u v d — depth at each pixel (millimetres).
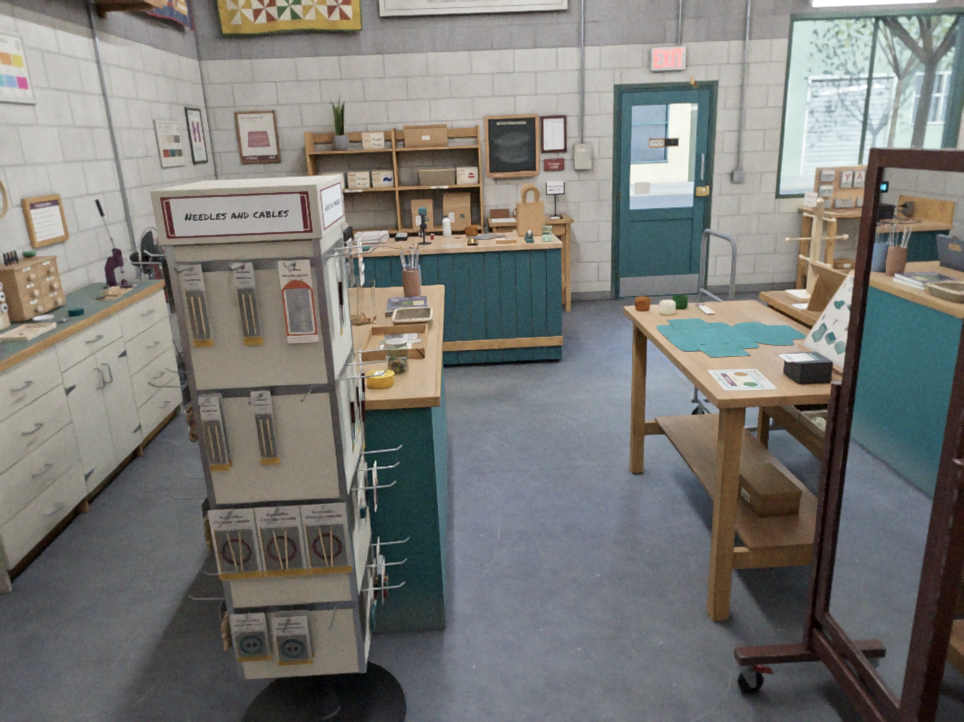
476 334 5414
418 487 2410
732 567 2514
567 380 5103
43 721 2241
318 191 1577
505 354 5471
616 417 4411
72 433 3385
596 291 7431
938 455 1559
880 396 1763
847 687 1977
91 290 4256
